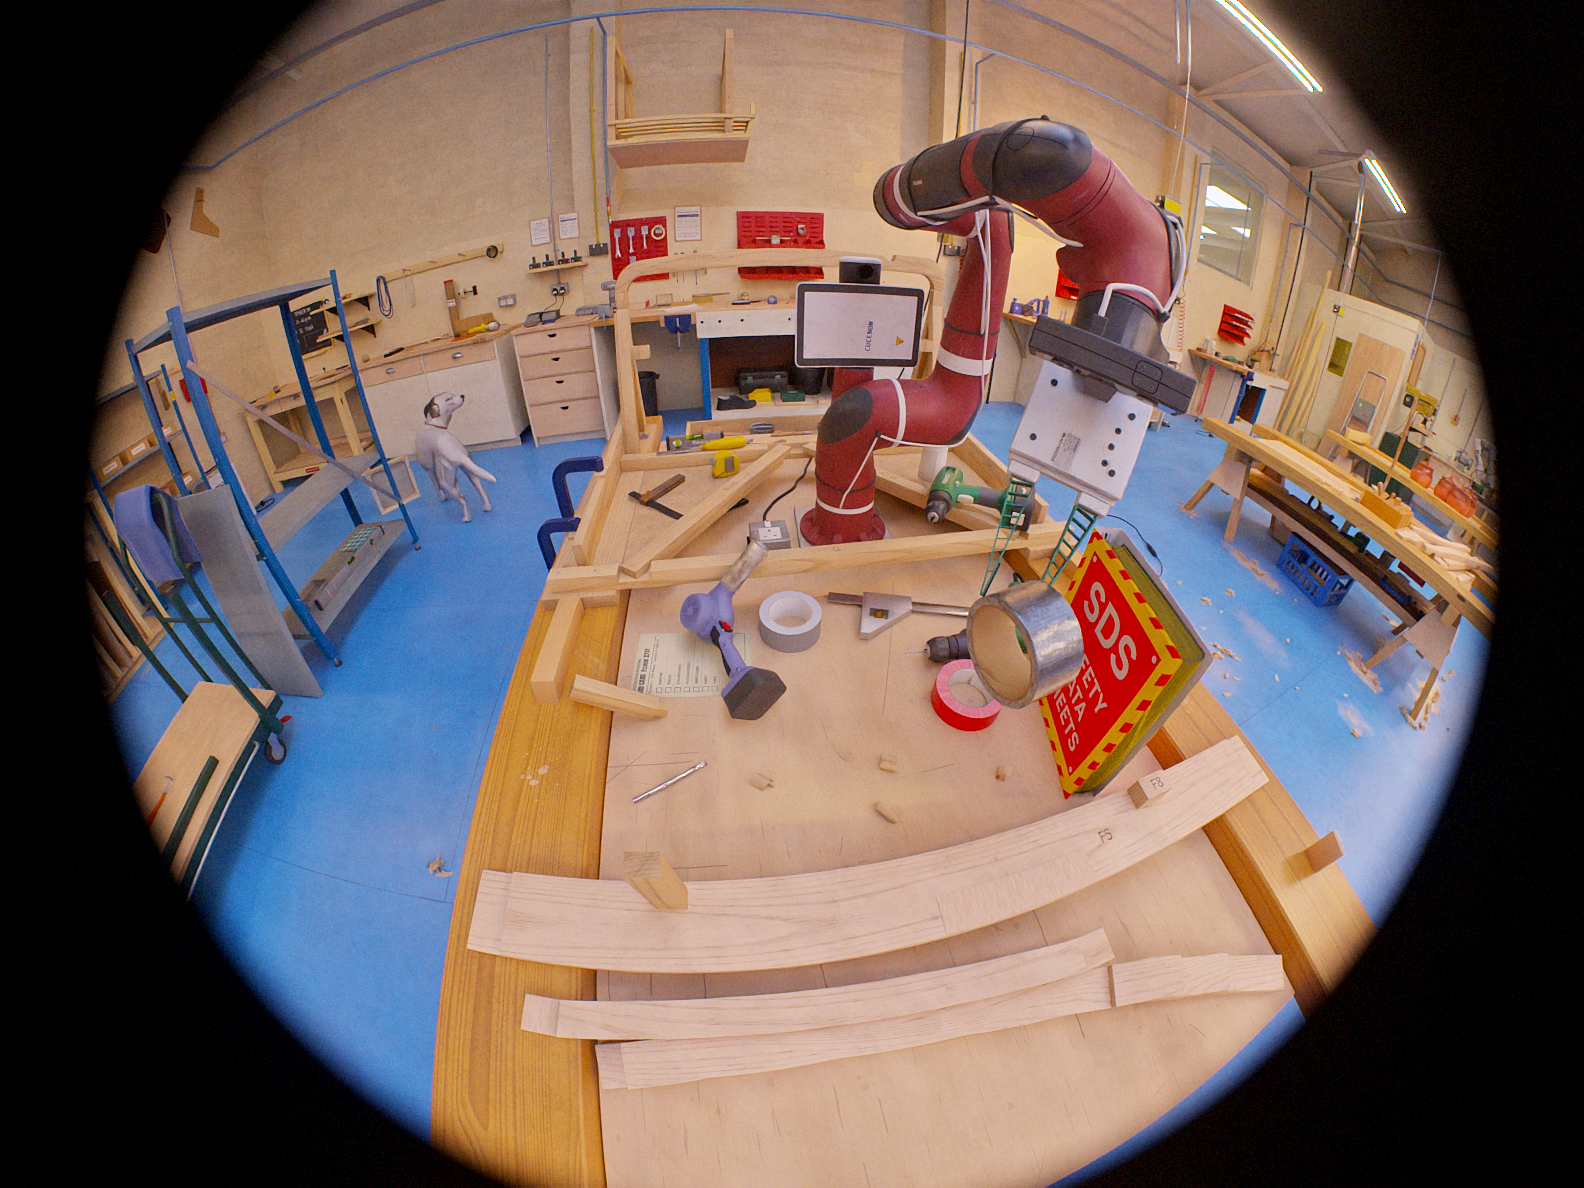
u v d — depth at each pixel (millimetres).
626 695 627
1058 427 333
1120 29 2148
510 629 1600
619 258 3015
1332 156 2235
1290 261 3397
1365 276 3826
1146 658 418
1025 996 293
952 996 295
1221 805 404
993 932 391
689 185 3030
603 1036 252
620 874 456
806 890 400
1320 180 2523
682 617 772
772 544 998
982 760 600
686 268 1112
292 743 972
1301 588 1722
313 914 567
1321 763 896
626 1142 188
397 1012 465
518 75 2202
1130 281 283
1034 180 267
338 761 982
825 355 841
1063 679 298
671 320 2669
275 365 2571
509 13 1849
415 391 2716
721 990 348
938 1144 190
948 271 3490
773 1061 260
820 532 1054
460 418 2921
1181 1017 235
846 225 3180
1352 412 3204
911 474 1218
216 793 557
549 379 2911
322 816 811
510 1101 179
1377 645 1266
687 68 2485
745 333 2867
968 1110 218
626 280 1098
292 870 635
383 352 2903
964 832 508
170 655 1049
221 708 776
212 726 710
